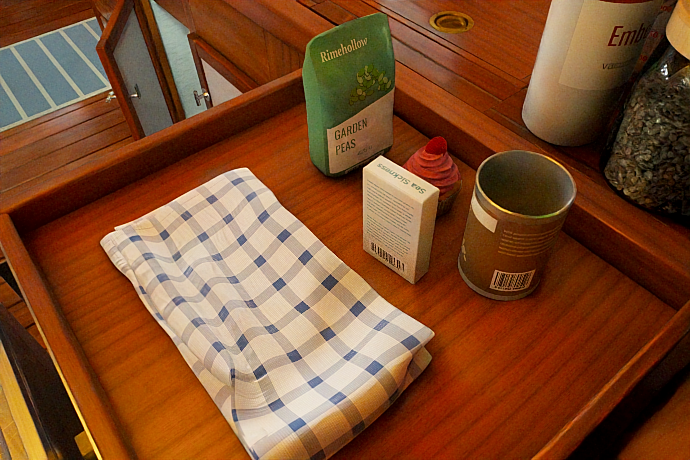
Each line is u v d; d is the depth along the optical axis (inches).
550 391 16.31
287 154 23.95
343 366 16.12
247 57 38.89
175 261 19.58
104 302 18.91
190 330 16.77
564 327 17.77
